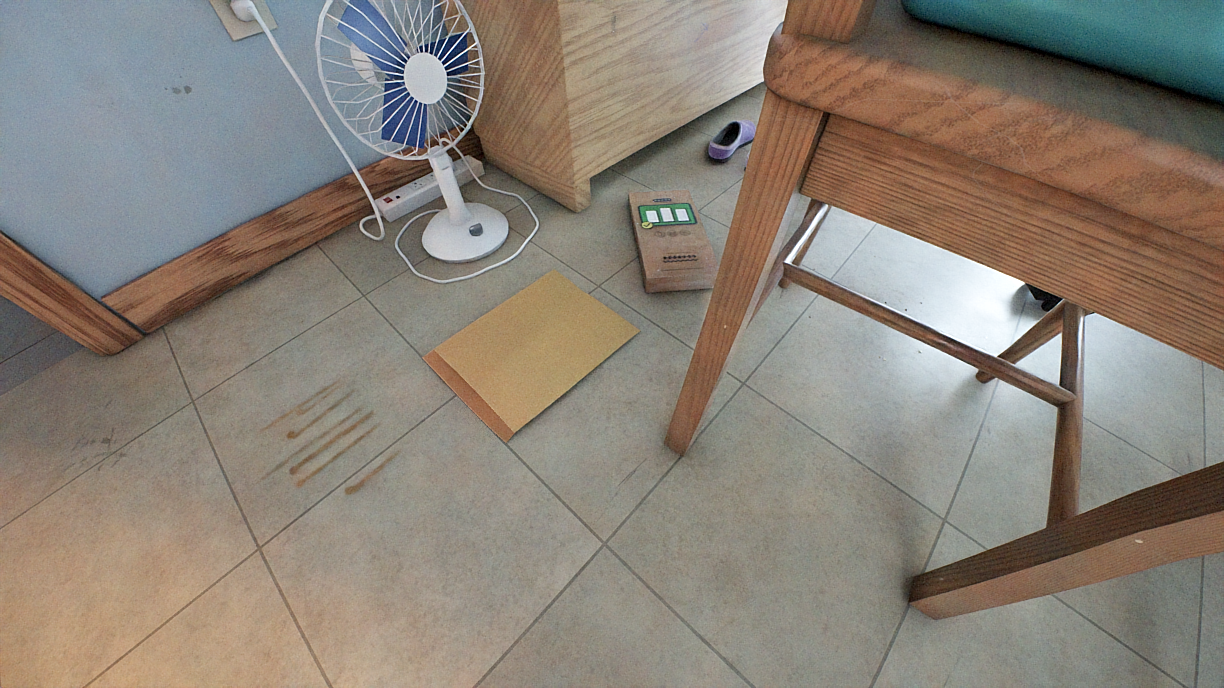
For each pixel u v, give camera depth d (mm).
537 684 386
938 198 200
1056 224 175
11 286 494
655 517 482
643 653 402
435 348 625
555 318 660
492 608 426
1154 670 367
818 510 484
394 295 705
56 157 477
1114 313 181
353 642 405
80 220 527
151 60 498
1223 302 151
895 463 516
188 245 646
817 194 238
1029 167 151
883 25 189
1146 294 168
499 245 773
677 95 845
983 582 334
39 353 636
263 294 712
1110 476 495
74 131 478
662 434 546
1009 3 161
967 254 208
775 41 185
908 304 682
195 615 415
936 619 405
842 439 538
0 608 406
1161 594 409
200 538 464
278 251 752
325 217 783
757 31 925
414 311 682
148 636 400
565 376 593
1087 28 151
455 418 563
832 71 171
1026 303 683
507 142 840
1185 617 393
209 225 655
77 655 384
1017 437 533
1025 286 708
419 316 675
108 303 594
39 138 456
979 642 396
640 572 447
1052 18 156
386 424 557
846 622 413
